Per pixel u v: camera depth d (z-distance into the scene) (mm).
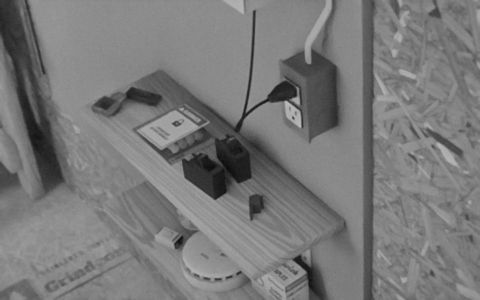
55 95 2441
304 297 1622
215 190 1500
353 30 1221
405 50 1181
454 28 1086
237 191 1523
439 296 1364
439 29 1109
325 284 1613
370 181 1377
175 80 1761
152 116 1687
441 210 1267
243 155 1508
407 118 1240
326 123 1341
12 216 2715
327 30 1271
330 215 1466
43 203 2747
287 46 1375
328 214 1468
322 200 1492
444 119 1176
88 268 2539
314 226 1451
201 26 1576
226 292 1674
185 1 1585
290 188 1519
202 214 1490
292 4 1315
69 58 2217
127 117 1690
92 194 2623
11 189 2804
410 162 1279
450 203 1243
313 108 1309
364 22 1202
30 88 2682
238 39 1489
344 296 1574
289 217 1470
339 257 1528
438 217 1280
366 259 1472
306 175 1499
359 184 1377
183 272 1703
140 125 1668
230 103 1612
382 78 1248
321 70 1284
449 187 1229
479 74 1085
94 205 2655
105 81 2080
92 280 2506
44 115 2682
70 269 2542
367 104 1286
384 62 1229
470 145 1155
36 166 2704
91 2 1944
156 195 1877
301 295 1613
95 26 1984
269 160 1574
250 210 1457
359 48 1228
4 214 2724
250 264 1403
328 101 1320
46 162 2885
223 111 1649
